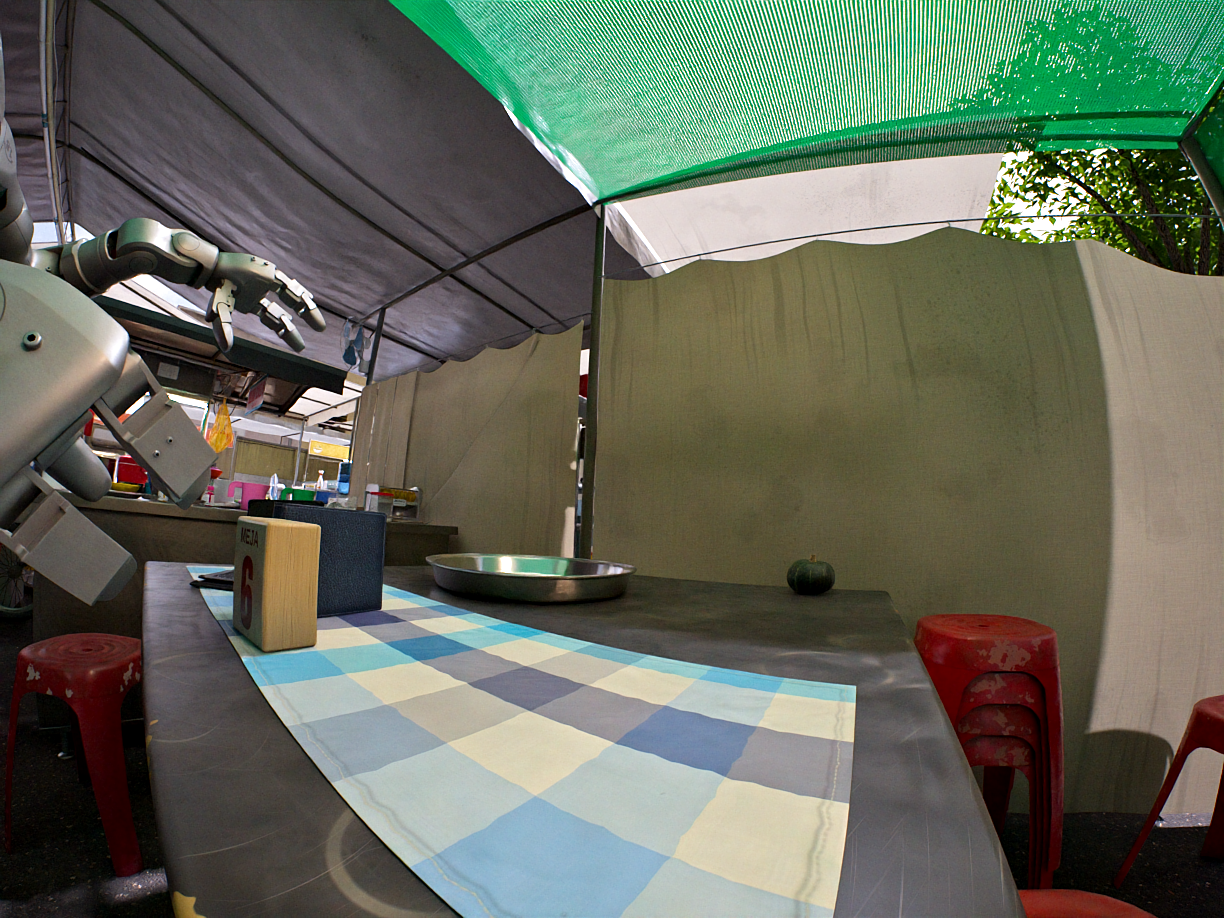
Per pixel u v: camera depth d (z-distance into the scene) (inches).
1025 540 33.01
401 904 2.52
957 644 23.89
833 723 6.26
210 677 5.98
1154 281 25.28
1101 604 27.13
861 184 58.39
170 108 50.64
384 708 6.36
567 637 12.52
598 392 67.08
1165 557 23.58
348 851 3.01
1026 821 26.22
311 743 4.78
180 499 6.03
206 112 53.22
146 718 4.19
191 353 98.07
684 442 57.70
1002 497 34.83
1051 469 32.32
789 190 63.93
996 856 2.52
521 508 73.47
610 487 63.03
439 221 83.87
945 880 2.45
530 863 3.25
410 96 53.86
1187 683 19.69
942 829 3.15
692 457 56.72
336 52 45.64
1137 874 14.28
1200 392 22.07
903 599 39.34
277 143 61.79
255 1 36.13
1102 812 22.76
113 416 4.26
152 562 14.94
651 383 61.39
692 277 60.62
